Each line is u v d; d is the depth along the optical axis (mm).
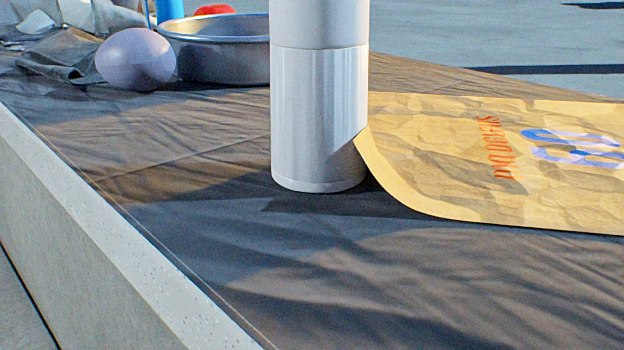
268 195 288
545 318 193
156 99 469
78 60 541
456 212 265
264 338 182
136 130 389
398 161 329
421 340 182
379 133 379
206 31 642
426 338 183
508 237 246
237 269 221
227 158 338
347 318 192
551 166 324
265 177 310
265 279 215
